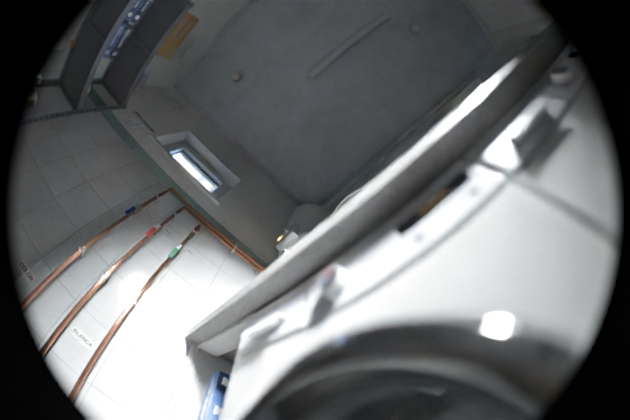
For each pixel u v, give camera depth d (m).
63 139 0.516
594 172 0.086
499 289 0.139
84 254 0.451
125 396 0.295
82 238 0.481
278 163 2.345
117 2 0.388
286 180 2.430
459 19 1.455
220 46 1.741
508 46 0.909
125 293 0.537
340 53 1.787
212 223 1.200
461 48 1.636
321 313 0.308
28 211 0.281
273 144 2.251
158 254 0.769
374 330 0.172
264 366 0.300
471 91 1.601
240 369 0.336
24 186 0.277
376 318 0.232
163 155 1.173
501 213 0.185
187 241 0.958
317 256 0.424
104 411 0.202
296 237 1.261
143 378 0.389
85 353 0.280
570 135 0.128
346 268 0.349
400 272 0.260
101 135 0.767
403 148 1.966
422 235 0.266
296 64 1.870
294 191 2.487
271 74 1.916
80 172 0.574
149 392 0.368
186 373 0.508
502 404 0.058
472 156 0.288
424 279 0.221
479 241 0.191
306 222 1.379
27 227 0.263
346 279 0.318
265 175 2.358
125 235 0.671
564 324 0.067
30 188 0.306
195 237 1.020
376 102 2.028
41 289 0.235
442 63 1.761
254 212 1.675
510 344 0.076
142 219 0.794
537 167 0.166
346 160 2.318
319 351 0.195
